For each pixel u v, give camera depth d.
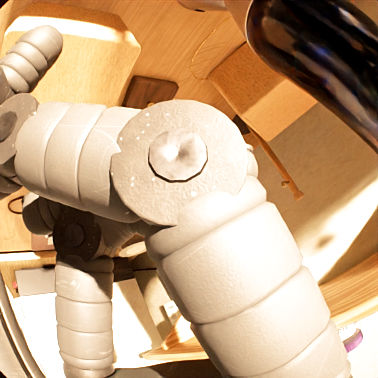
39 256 0.603
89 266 0.060
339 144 0.419
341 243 0.415
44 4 0.139
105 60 0.160
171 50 0.285
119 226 0.065
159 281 0.888
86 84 0.171
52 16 0.127
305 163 0.481
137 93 0.308
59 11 0.140
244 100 0.304
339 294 0.286
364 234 0.377
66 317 0.054
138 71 0.294
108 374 0.054
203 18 0.254
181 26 0.255
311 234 0.470
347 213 0.409
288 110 0.337
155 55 0.282
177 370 0.054
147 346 0.682
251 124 0.331
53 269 0.661
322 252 0.447
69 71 0.151
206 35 0.282
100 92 0.185
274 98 0.297
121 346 0.631
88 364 0.050
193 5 0.210
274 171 0.541
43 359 0.443
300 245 0.488
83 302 0.056
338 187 0.425
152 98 0.328
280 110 0.328
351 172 0.402
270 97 0.292
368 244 0.369
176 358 0.441
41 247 0.548
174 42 0.275
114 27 0.166
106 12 0.196
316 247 0.459
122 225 0.066
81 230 0.062
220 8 0.188
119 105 0.332
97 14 0.175
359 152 0.386
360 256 0.380
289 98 0.309
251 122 0.327
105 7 0.190
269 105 0.307
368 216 0.373
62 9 0.147
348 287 0.287
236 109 0.312
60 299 0.056
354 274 0.329
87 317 0.055
